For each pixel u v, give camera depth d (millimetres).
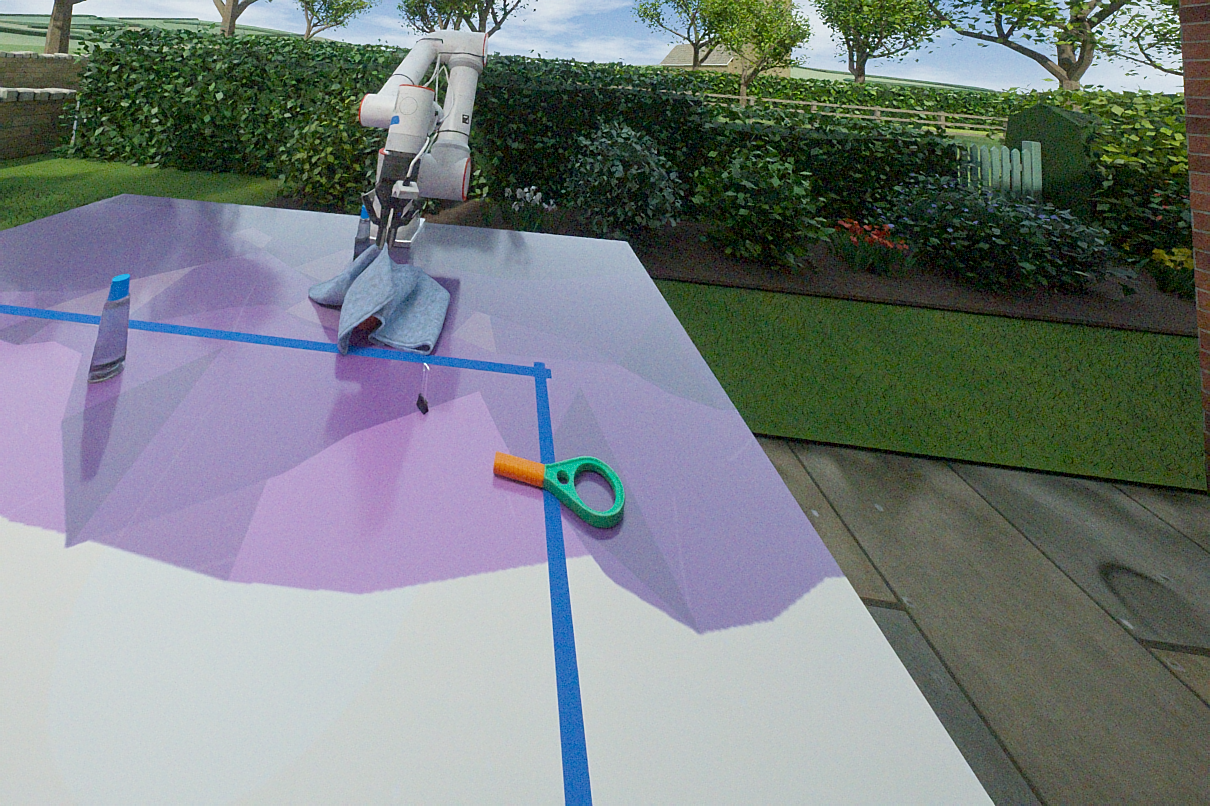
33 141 4050
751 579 351
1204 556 1152
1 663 270
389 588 325
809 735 267
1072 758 769
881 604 983
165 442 429
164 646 284
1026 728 802
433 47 1173
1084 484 1349
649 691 281
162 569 325
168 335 587
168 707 258
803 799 243
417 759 246
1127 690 867
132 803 224
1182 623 992
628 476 433
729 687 286
